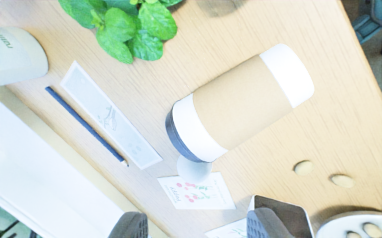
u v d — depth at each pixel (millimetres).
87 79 208
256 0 124
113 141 254
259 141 180
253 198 213
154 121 210
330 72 132
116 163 280
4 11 195
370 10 470
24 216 337
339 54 125
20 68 186
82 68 201
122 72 189
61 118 264
